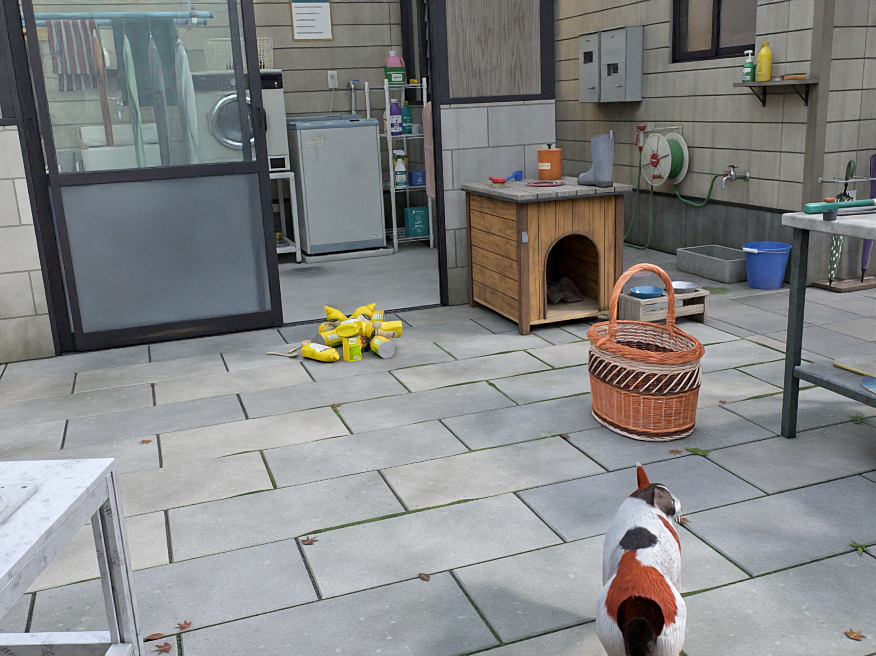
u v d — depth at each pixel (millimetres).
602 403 2693
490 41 4165
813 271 4451
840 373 2413
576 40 6340
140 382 3390
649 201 5709
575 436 2649
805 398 2881
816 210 2379
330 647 1671
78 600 1875
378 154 5870
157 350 3837
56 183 3660
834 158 4329
